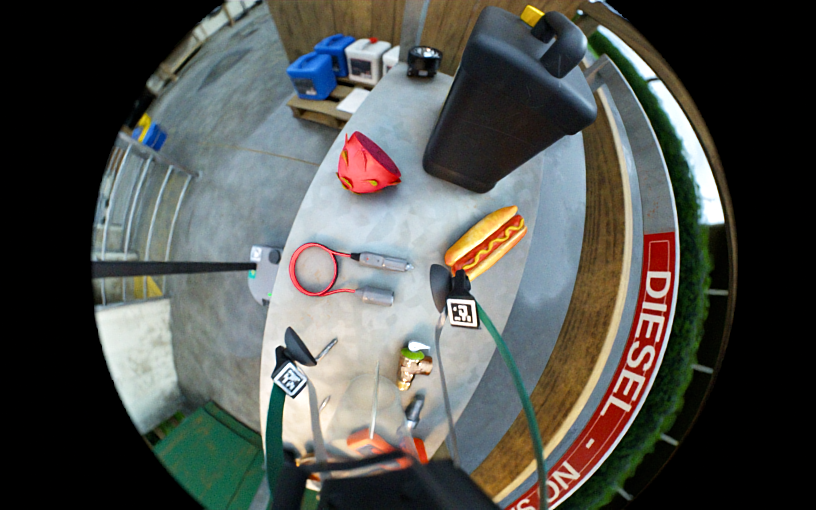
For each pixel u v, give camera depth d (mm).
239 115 843
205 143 786
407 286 288
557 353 229
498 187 311
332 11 415
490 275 307
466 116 149
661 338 53
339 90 841
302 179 958
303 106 810
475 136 174
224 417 729
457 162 237
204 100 709
